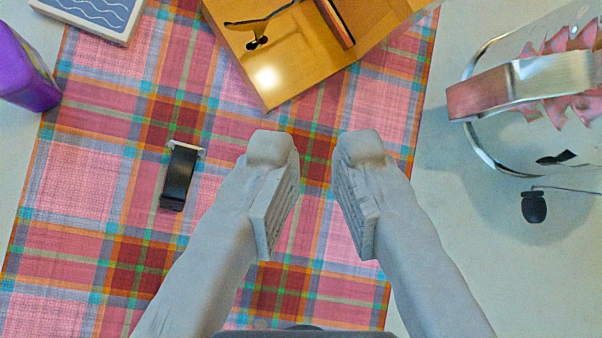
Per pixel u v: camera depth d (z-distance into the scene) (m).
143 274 0.307
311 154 0.340
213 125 0.324
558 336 0.385
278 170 0.158
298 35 0.318
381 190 0.150
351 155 0.156
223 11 0.307
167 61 0.318
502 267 0.375
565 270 0.390
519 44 0.316
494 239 0.375
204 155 0.306
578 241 0.394
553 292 0.386
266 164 0.159
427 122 0.366
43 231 0.294
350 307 0.341
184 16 0.323
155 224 0.311
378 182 0.152
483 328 0.110
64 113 0.301
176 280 0.125
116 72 0.310
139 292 0.306
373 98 0.354
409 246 0.132
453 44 0.375
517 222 0.381
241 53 0.308
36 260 0.292
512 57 0.317
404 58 0.362
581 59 0.250
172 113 0.317
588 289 0.394
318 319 0.335
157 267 0.310
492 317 0.370
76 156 0.301
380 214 0.140
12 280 0.288
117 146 0.308
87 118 0.304
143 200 0.310
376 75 0.356
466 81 0.299
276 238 0.156
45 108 0.294
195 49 0.323
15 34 0.261
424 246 0.132
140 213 0.309
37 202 0.294
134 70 0.313
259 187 0.151
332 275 0.339
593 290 0.395
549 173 0.350
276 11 0.265
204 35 0.325
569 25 0.271
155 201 0.312
